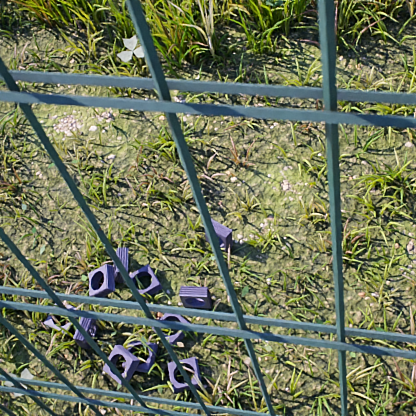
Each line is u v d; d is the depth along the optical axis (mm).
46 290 427
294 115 240
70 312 442
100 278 1646
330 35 212
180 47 1829
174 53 1888
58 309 444
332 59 221
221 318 429
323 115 238
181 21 1833
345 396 502
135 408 619
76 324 471
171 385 1510
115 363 1554
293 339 416
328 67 223
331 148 258
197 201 307
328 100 236
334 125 248
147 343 1552
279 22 1797
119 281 1636
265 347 1517
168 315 1574
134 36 1819
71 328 1602
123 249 1618
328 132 251
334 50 218
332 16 207
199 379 1507
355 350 410
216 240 337
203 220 321
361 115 235
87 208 332
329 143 256
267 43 1824
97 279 1642
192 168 288
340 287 355
